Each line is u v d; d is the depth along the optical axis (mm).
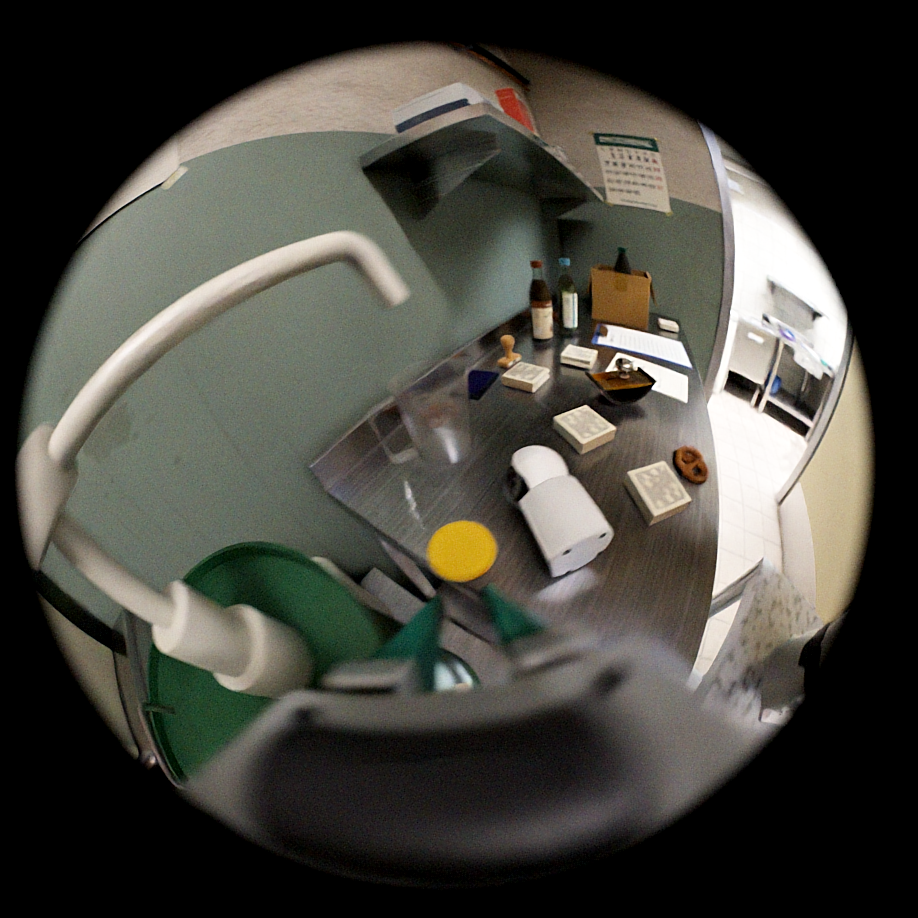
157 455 215
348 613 144
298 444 405
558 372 574
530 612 252
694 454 326
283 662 100
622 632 206
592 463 374
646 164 350
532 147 211
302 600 154
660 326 724
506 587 279
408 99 165
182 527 263
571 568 262
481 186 462
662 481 290
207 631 69
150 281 123
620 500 319
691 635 169
